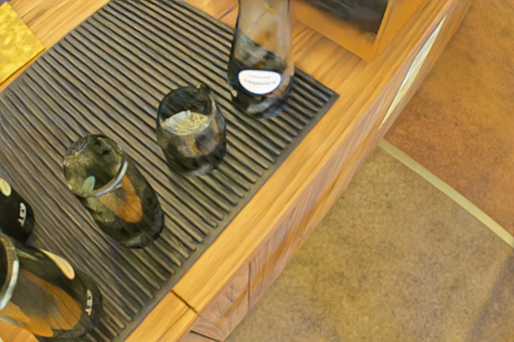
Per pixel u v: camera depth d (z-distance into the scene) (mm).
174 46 559
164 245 438
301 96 527
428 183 1524
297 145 496
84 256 423
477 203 1489
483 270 1368
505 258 1386
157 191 459
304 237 1223
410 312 1307
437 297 1328
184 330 405
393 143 1598
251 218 458
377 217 1460
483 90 1743
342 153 711
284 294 1336
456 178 1535
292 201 468
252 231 451
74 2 614
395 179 1529
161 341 396
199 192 466
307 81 536
